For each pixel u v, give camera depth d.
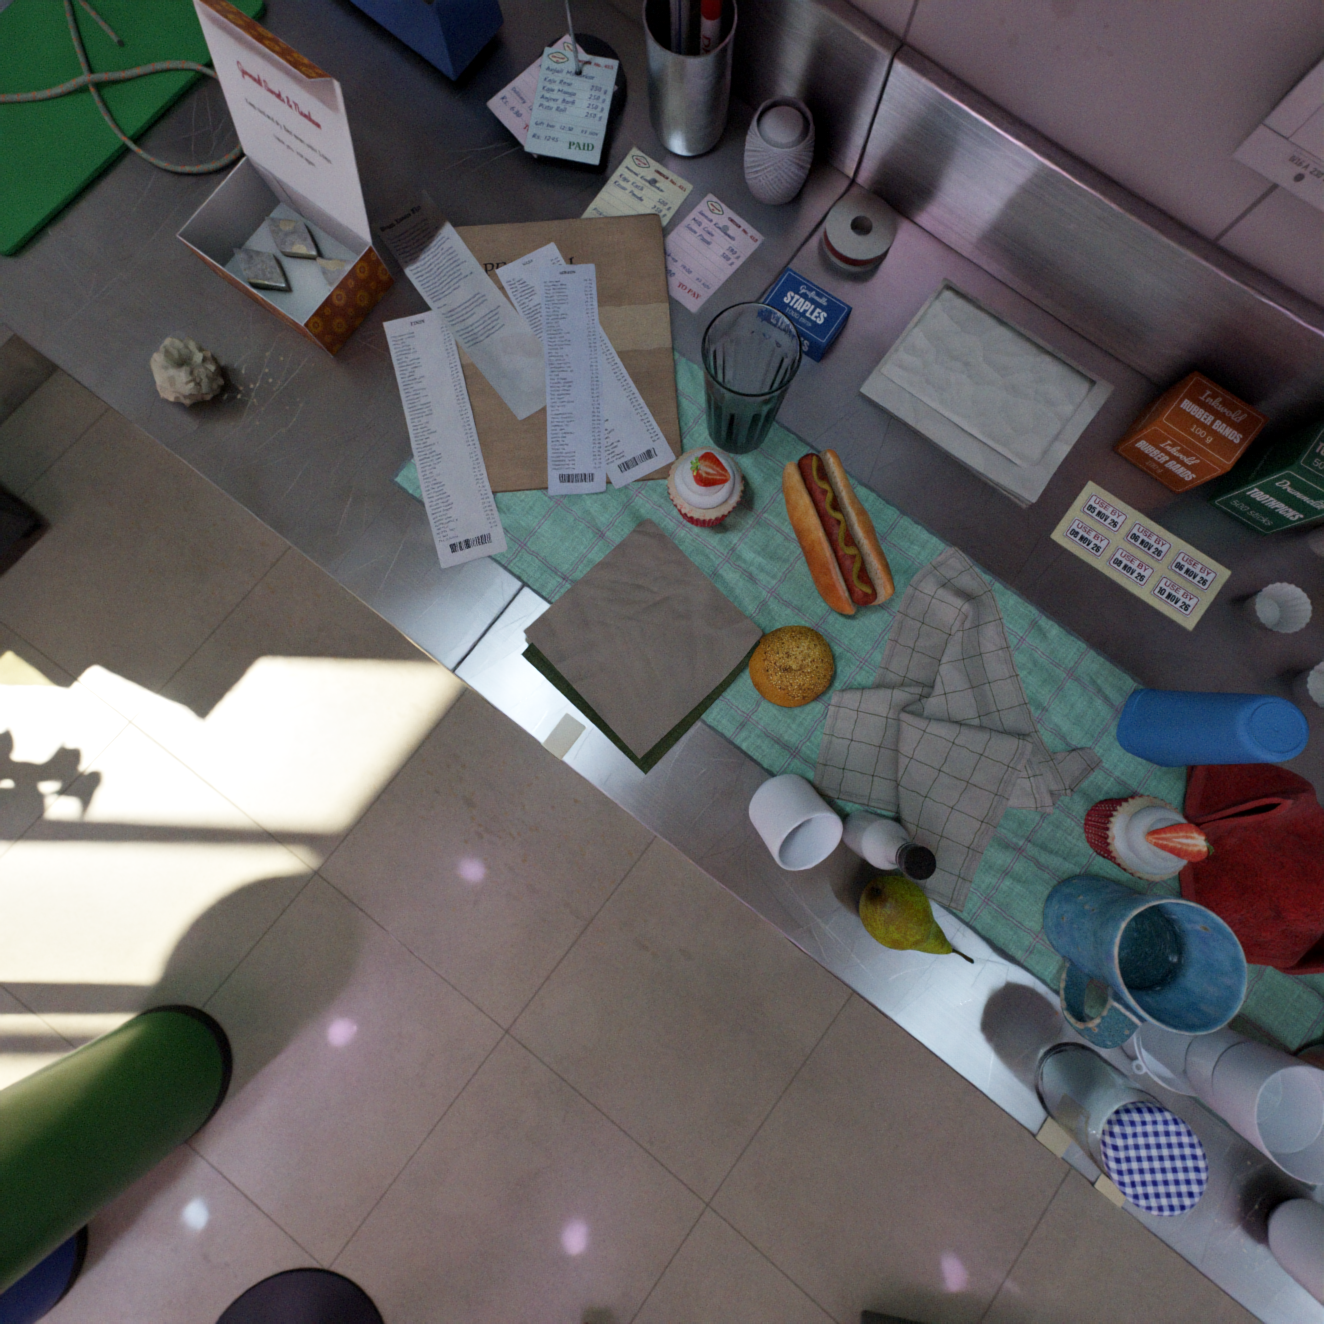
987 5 0.423
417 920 1.332
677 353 0.546
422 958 1.322
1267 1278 0.460
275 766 1.372
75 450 1.460
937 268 0.558
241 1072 1.296
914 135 0.502
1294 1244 0.436
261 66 0.453
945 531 0.528
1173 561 0.523
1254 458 0.510
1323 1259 0.418
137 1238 1.262
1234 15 0.360
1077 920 0.443
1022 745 0.485
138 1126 1.094
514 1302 1.245
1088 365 0.546
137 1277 1.254
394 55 0.582
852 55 0.486
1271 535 0.527
